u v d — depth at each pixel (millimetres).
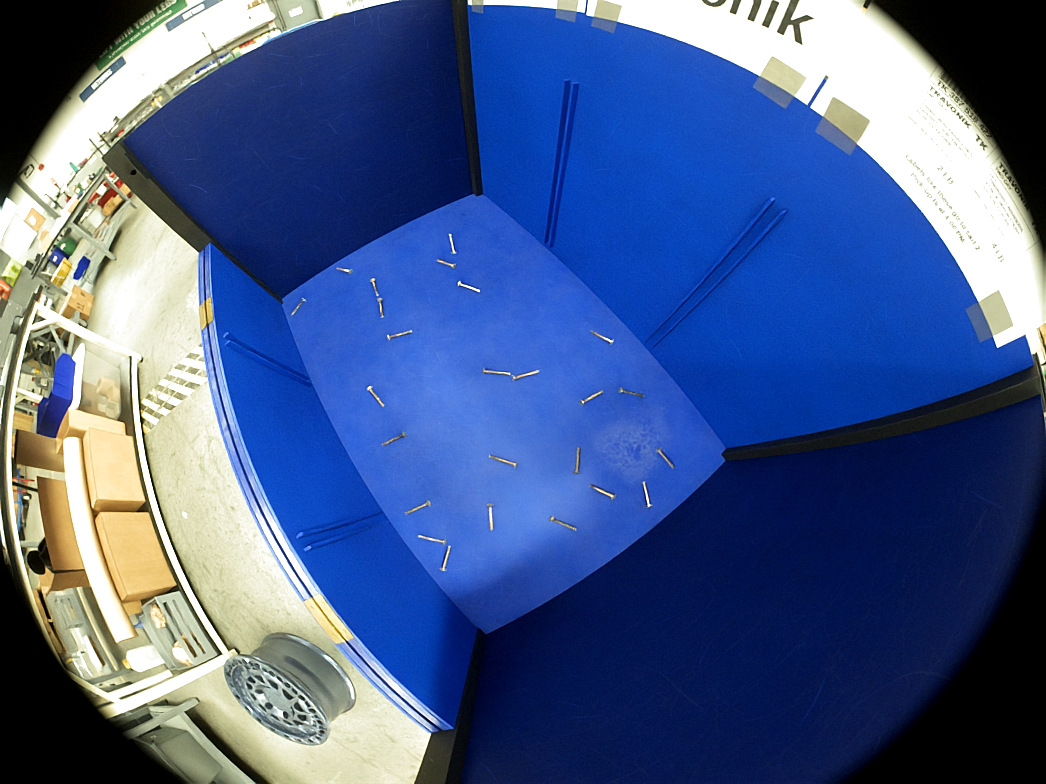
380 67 388
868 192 151
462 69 475
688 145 314
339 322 788
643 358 762
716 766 65
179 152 263
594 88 343
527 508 654
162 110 157
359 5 421
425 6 276
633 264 610
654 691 197
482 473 677
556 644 399
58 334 850
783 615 185
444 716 244
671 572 421
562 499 661
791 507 336
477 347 766
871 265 199
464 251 858
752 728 84
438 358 757
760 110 191
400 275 833
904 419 214
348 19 236
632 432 706
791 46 91
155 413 922
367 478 667
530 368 751
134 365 926
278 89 305
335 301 809
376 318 791
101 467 522
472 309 798
